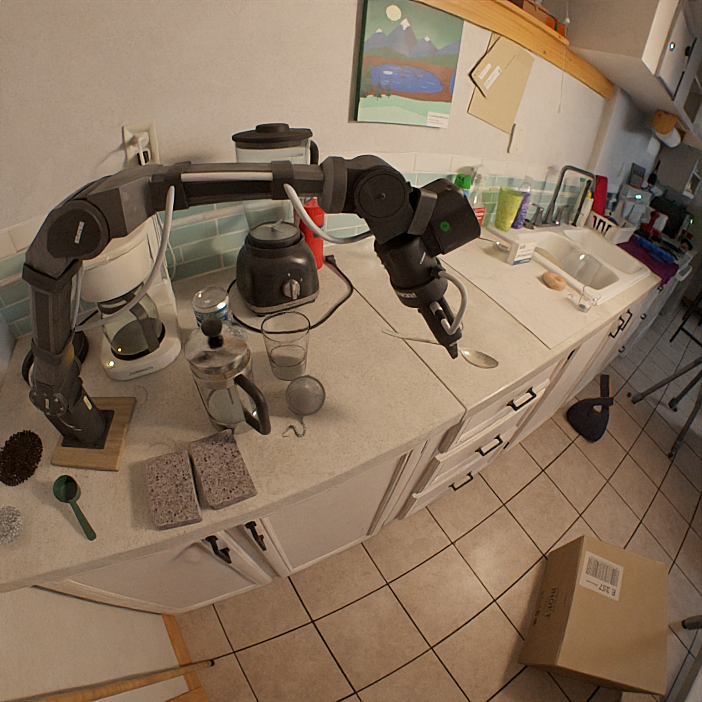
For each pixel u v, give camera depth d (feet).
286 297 2.252
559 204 4.639
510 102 2.880
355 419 1.773
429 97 2.458
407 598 3.363
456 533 4.017
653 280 3.803
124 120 1.574
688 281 7.677
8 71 0.942
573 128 3.612
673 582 3.001
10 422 1.426
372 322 2.361
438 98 2.498
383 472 2.163
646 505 4.075
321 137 2.409
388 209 0.949
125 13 1.101
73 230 0.700
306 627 3.035
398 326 2.351
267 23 1.558
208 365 1.282
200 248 2.523
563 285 2.936
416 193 1.033
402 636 2.996
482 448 3.413
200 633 2.785
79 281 1.027
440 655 2.797
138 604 1.926
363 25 1.794
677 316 9.277
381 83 2.200
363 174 0.870
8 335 1.841
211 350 1.306
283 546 2.334
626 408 5.742
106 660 1.384
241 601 3.178
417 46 2.046
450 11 1.874
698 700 1.422
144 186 0.736
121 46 1.231
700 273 9.339
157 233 1.826
